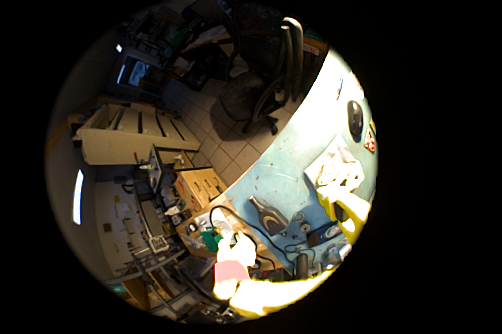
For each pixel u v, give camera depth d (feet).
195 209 2.463
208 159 4.654
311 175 0.464
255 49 0.871
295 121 0.546
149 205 8.501
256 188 0.812
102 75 2.394
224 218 1.043
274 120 2.660
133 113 3.173
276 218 0.548
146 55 4.748
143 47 3.700
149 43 1.814
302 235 0.431
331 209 0.175
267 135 2.870
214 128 4.409
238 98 1.920
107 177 6.829
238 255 0.299
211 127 4.534
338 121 0.265
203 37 1.422
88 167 3.932
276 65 0.716
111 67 2.979
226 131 3.979
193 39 1.852
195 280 0.594
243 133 3.473
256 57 1.014
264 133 2.938
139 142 2.666
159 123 3.985
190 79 6.012
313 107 0.422
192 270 0.849
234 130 3.726
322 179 0.370
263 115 1.811
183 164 4.001
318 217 0.372
